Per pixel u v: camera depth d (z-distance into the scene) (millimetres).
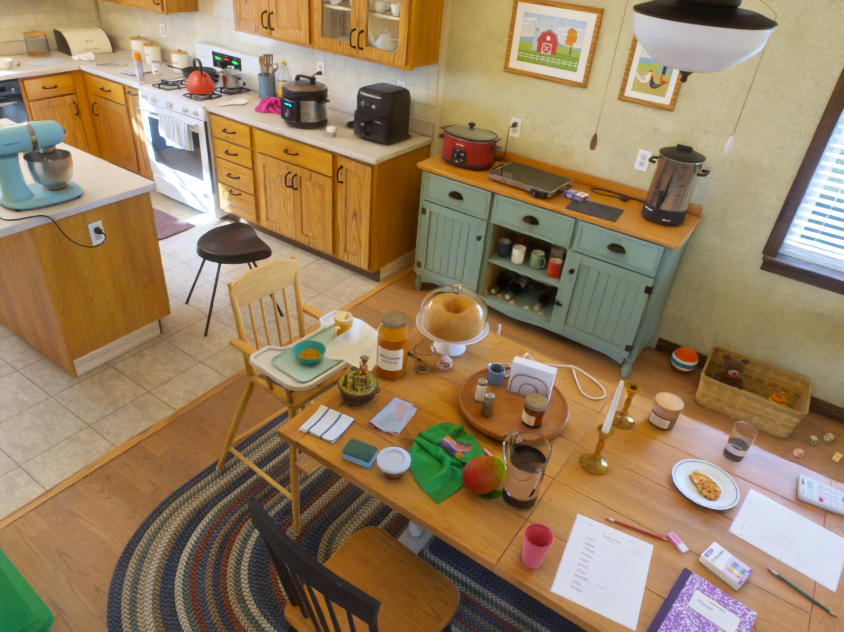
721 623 1497
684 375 3626
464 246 3789
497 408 2058
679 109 3172
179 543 2436
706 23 1107
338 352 2300
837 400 3338
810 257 3183
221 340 3575
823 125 2837
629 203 3416
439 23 3706
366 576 1874
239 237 3671
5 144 2628
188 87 4443
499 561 1609
